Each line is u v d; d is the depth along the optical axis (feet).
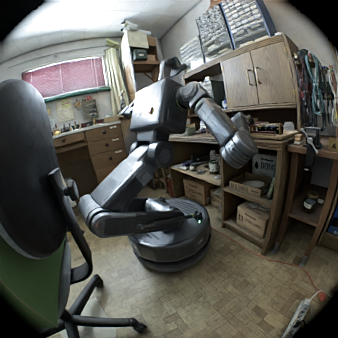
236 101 3.226
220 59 3.103
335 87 1.120
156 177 6.407
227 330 1.265
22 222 0.533
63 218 1.091
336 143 1.147
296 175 1.870
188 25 4.406
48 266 0.860
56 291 0.767
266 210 2.615
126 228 1.867
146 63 5.031
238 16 2.150
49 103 4.795
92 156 4.260
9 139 0.509
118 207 1.904
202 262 2.631
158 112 2.053
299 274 1.671
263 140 1.992
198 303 1.822
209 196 4.611
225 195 3.210
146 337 1.334
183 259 2.414
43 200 0.813
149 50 5.476
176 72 2.534
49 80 4.432
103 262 2.903
